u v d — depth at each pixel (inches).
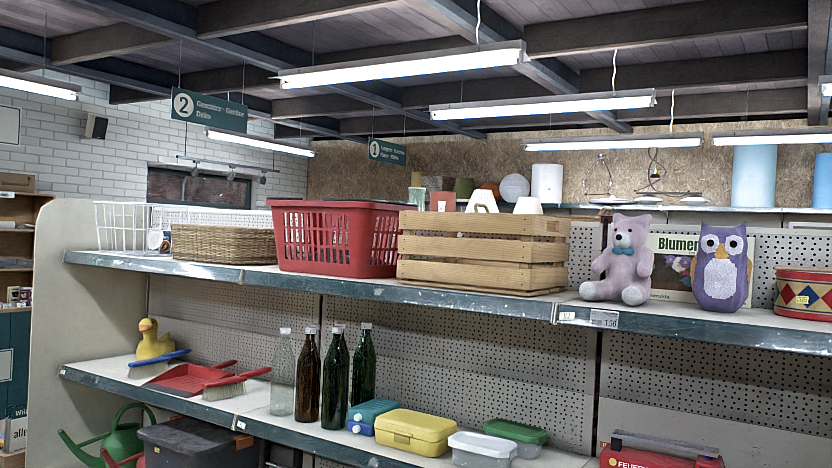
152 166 271.08
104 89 249.40
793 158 227.75
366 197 329.86
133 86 213.29
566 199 272.44
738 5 131.55
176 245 86.94
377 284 65.31
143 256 91.81
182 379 90.93
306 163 351.10
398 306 81.29
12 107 220.82
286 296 91.76
